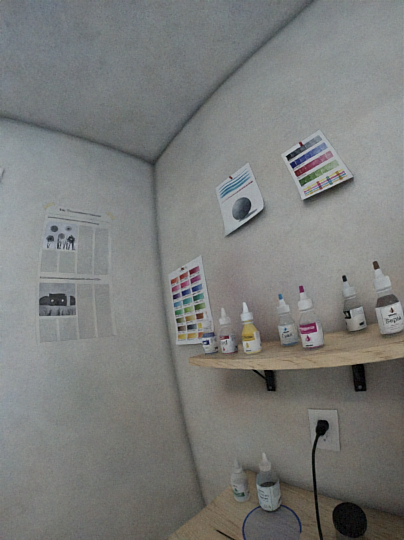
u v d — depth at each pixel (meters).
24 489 0.233
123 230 0.793
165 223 0.867
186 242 0.729
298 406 0.361
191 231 0.710
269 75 0.454
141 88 0.595
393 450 0.189
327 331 0.342
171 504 0.464
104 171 0.800
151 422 0.589
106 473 0.400
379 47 0.204
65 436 0.382
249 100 0.521
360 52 0.238
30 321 0.443
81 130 0.699
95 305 0.616
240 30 0.408
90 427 0.446
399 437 0.190
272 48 0.434
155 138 0.884
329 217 0.353
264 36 0.428
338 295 0.333
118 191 0.829
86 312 0.585
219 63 0.540
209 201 0.645
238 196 0.546
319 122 0.353
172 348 0.762
